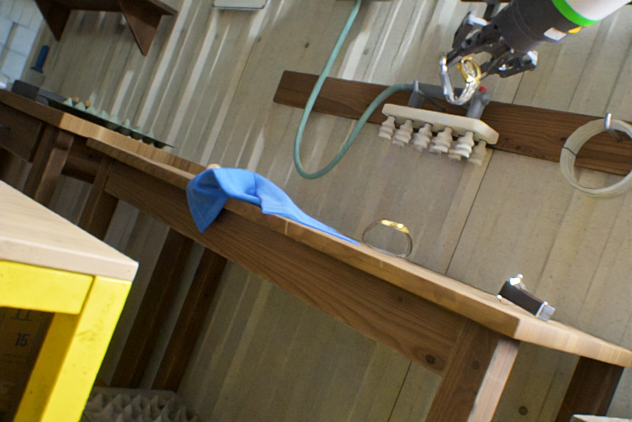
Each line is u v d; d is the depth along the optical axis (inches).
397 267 29.74
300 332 58.13
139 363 70.04
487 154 49.23
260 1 74.87
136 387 70.60
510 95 49.19
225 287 66.98
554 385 41.45
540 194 45.53
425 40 55.93
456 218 49.18
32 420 19.82
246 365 61.85
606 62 44.86
